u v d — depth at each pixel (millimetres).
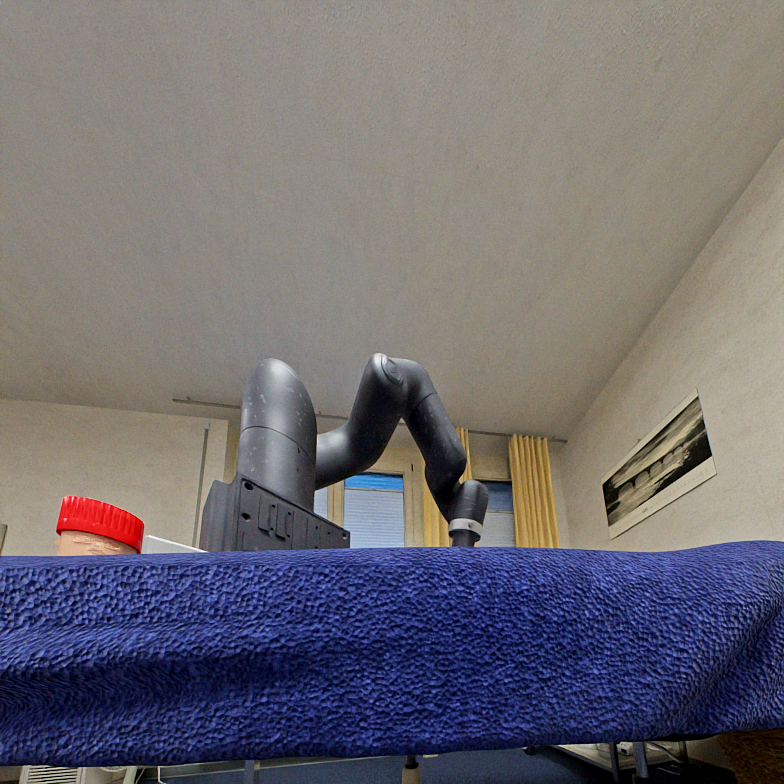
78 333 1312
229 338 1357
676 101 827
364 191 958
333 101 805
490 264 1146
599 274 1190
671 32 736
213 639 79
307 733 82
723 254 1059
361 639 84
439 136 865
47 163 882
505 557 99
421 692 85
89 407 1660
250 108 810
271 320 1295
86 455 1611
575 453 1967
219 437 1758
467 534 474
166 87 776
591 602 93
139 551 287
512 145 886
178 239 1045
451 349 1446
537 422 1905
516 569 96
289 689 83
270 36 720
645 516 1409
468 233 1061
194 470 1697
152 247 1062
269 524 190
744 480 1009
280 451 241
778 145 902
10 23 693
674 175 954
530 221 1039
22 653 73
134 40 718
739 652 98
